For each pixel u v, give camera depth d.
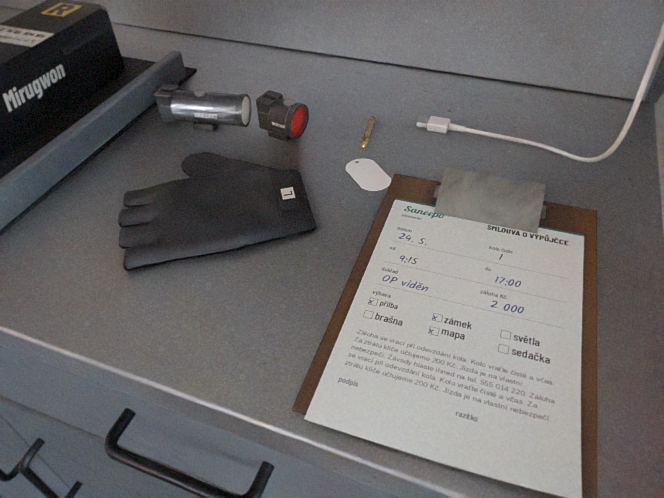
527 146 0.499
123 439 0.476
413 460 0.291
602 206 0.436
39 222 0.440
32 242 0.423
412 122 0.534
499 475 0.278
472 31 0.564
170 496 0.558
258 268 0.396
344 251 0.407
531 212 0.415
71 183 0.477
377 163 0.486
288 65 0.630
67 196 0.464
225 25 0.669
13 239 0.426
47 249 0.417
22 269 0.402
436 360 0.331
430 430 0.298
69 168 0.478
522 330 0.345
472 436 0.295
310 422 0.308
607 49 0.528
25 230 0.433
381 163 0.486
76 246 0.418
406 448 0.291
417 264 0.390
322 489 0.376
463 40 0.574
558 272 0.380
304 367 0.335
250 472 0.408
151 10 0.695
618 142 0.429
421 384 0.319
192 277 0.392
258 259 0.403
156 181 0.476
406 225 0.420
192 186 0.446
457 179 0.436
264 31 0.655
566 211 0.428
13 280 0.394
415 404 0.310
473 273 0.382
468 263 0.389
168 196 0.434
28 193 0.443
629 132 0.511
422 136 0.516
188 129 0.536
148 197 0.441
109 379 0.349
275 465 0.378
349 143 0.510
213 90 0.592
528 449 0.288
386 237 0.411
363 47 0.621
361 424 0.302
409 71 0.611
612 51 0.528
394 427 0.300
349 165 0.483
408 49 0.603
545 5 0.522
